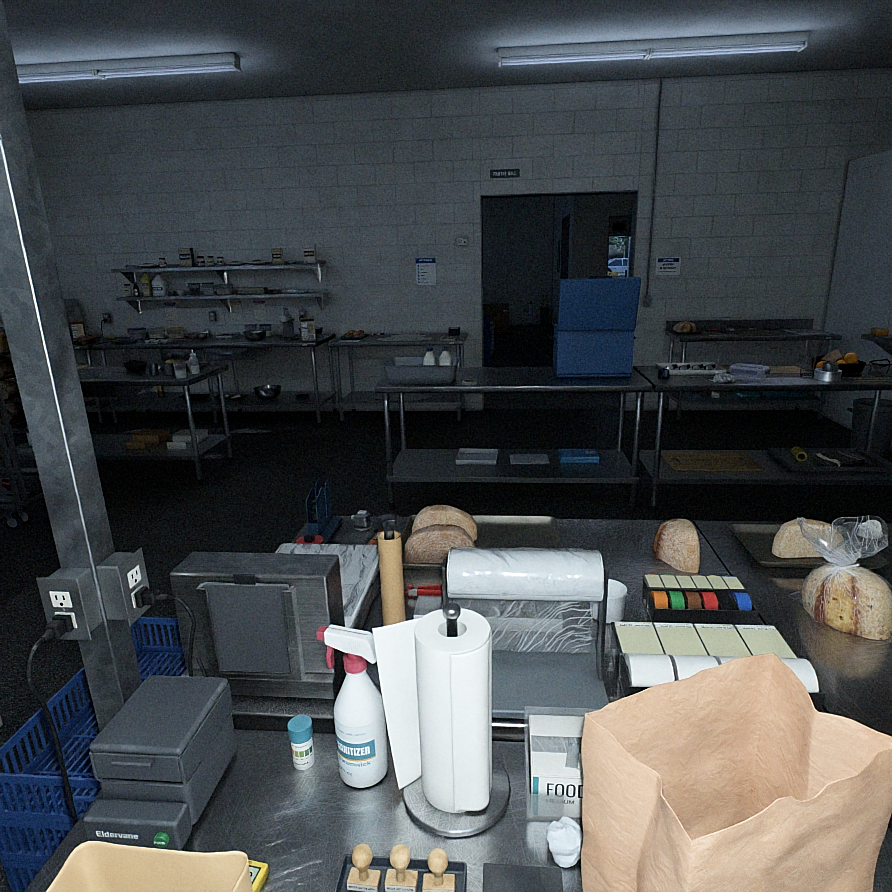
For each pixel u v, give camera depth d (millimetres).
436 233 6485
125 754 871
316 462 5360
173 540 3913
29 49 4683
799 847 552
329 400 7131
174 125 6392
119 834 862
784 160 6004
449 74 5611
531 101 6043
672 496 4418
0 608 3177
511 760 1018
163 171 6537
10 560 3698
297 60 5111
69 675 2642
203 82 5661
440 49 4931
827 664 1233
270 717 1137
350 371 6905
